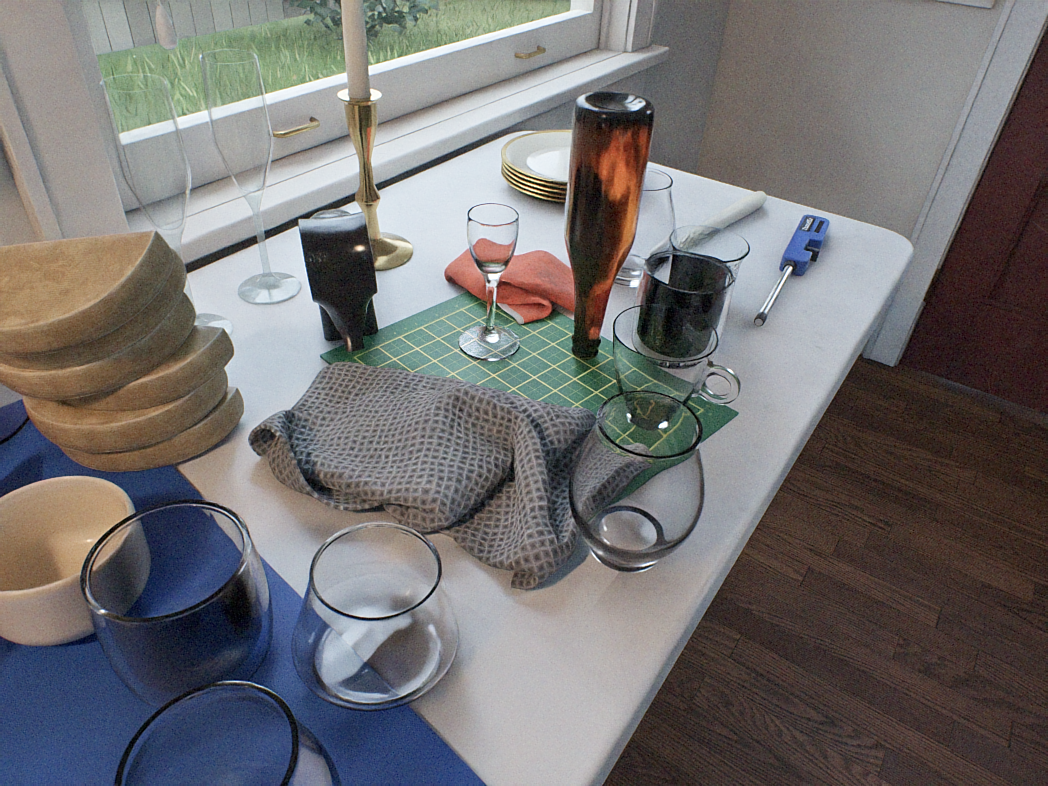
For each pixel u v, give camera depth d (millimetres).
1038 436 1837
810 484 1659
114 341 475
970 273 1833
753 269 858
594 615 477
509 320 739
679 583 500
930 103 1707
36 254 460
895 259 897
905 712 1242
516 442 547
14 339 436
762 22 1822
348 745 400
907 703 1255
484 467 534
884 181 1840
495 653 451
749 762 1162
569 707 427
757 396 668
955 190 1751
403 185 991
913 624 1381
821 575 1459
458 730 413
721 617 1369
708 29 1797
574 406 638
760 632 1349
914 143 1764
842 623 1374
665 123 1799
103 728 400
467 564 503
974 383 1955
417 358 681
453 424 555
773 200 1018
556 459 580
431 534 522
